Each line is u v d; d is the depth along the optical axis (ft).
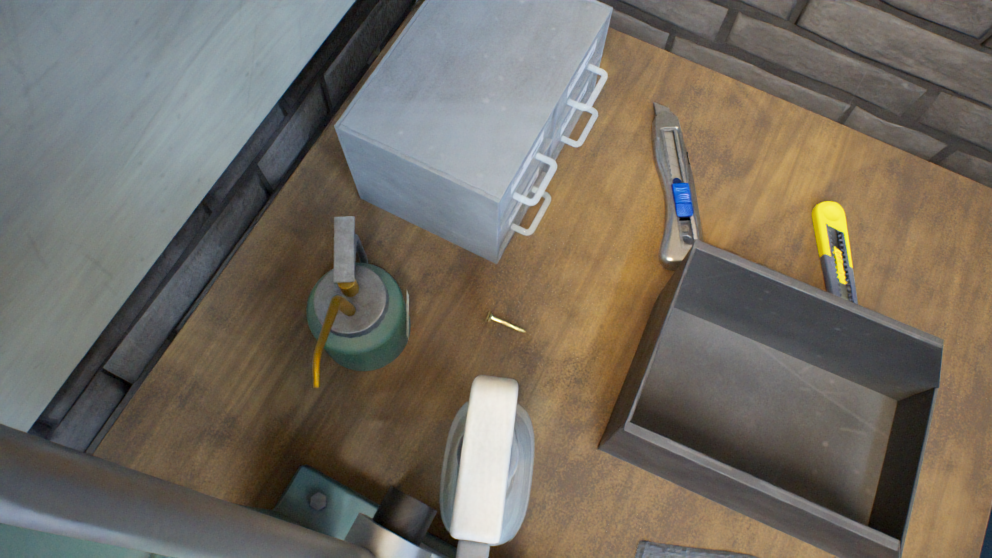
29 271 1.377
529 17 1.958
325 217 2.165
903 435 1.852
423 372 1.987
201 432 1.913
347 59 2.296
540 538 1.827
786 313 1.796
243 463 1.884
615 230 2.165
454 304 2.065
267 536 0.610
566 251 2.136
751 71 2.557
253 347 2.006
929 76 2.208
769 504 1.618
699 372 1.988
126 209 1.559
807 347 1.916
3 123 1.178
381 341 1.809
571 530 1.836
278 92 1.910
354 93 2.339
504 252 2.131
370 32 2.358
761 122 2.324
